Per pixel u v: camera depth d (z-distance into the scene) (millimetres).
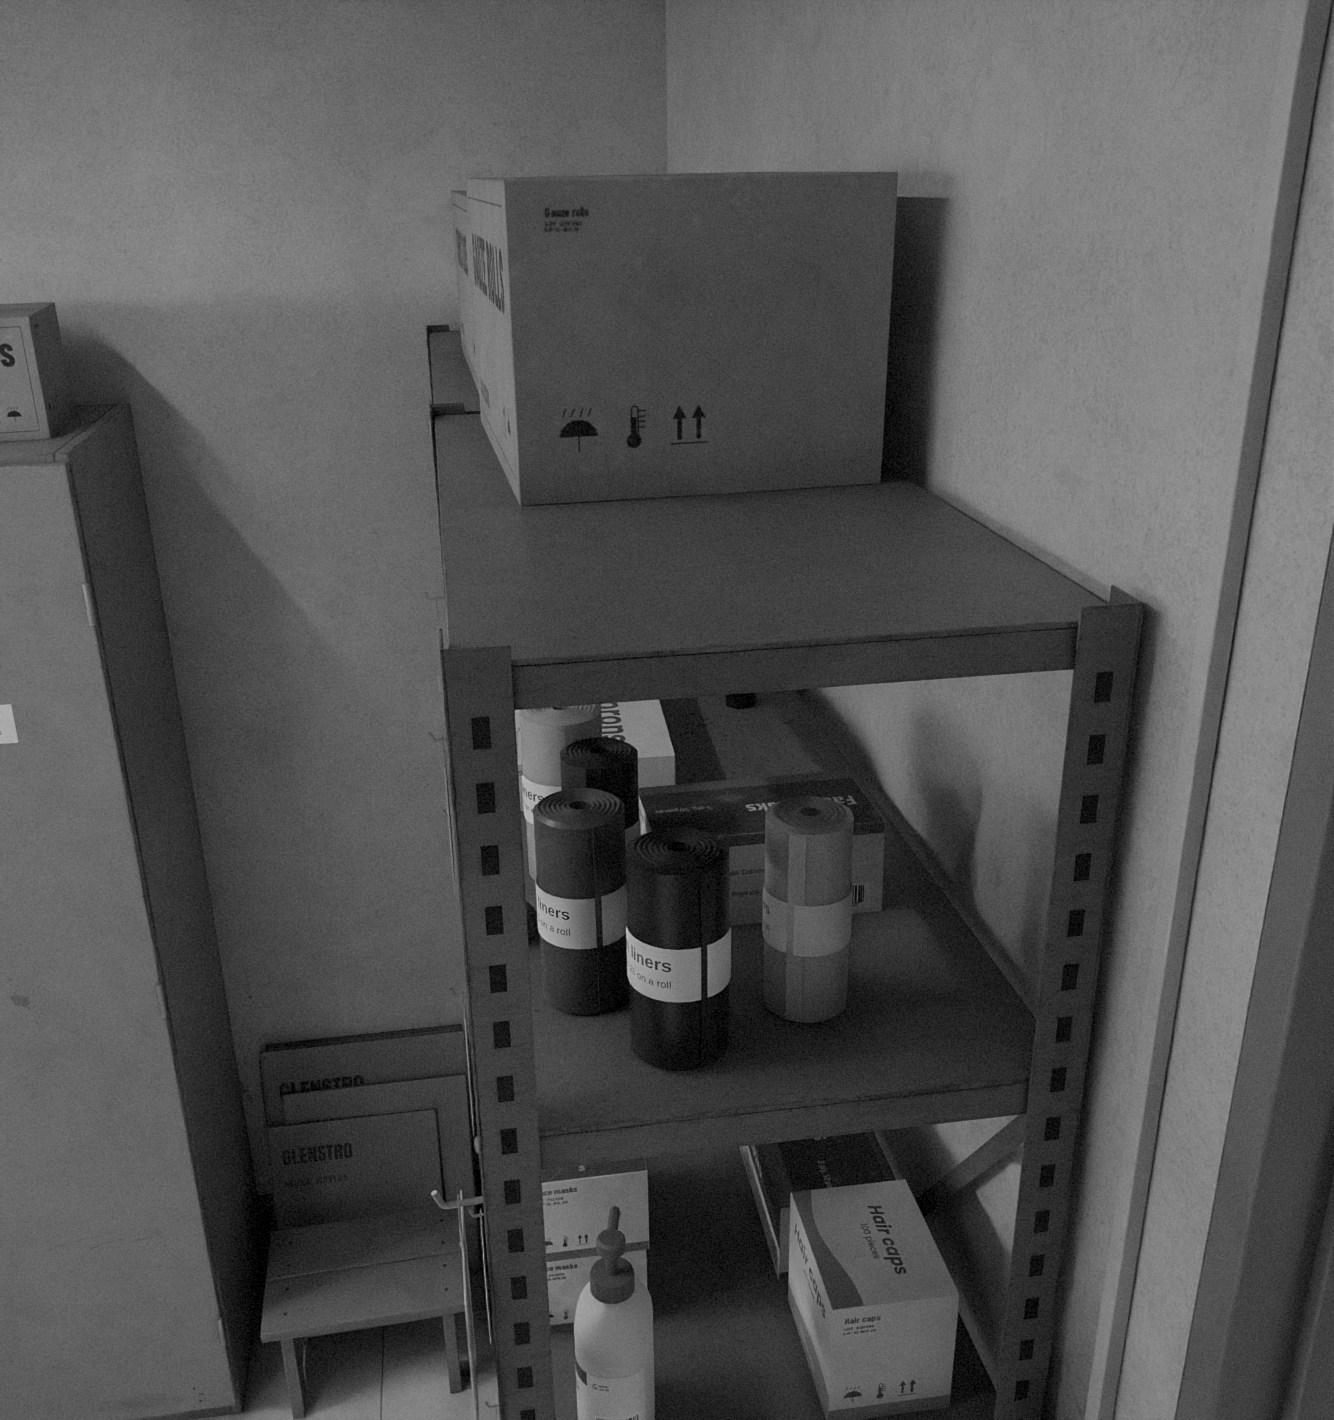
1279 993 698
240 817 2565
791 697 1558
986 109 975
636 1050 929
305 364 2277
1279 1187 736
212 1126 2468
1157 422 776
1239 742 718
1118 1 783
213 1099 2494
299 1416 2527
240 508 2350
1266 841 701
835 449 1110
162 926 2192
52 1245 2313
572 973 965
